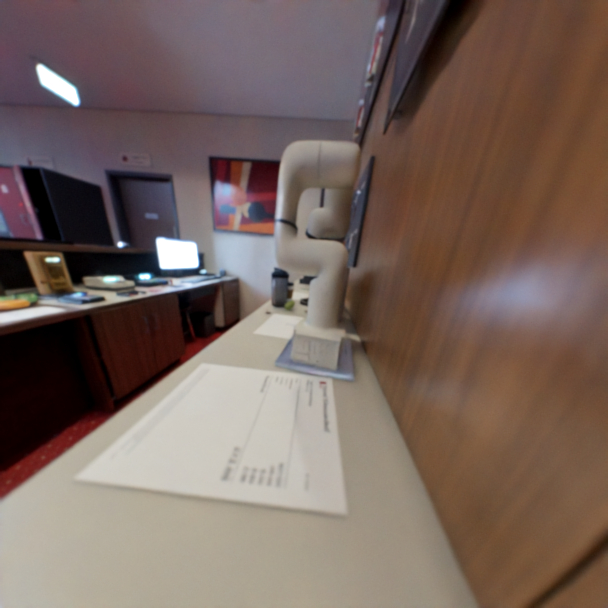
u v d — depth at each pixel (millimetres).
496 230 152
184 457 210
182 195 2406
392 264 373
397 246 358
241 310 2844
